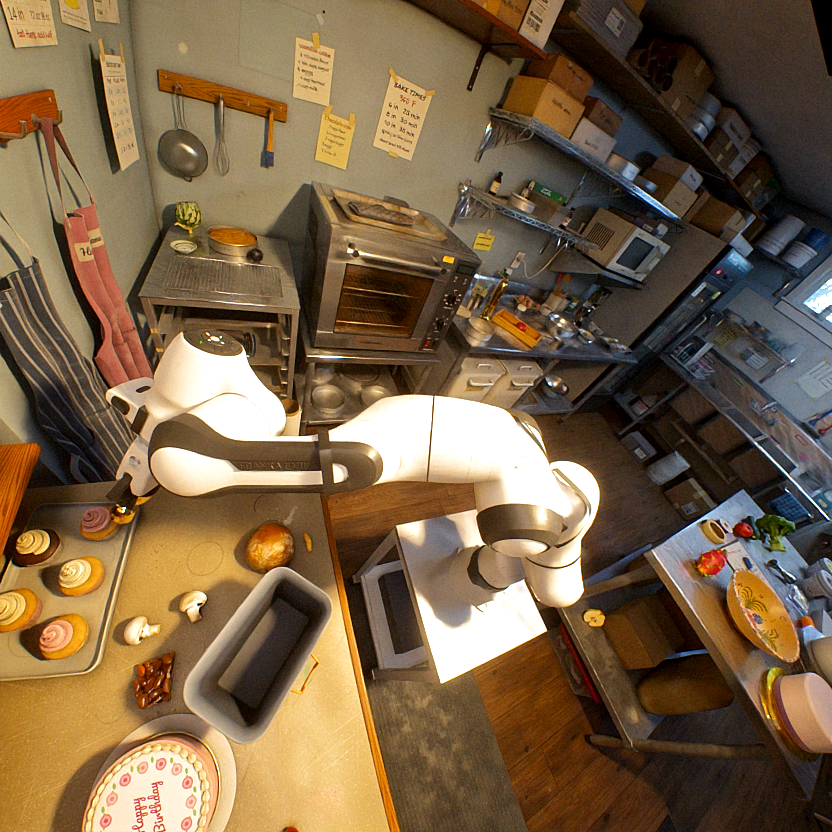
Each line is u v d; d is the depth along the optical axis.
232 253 1.235
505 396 2.088
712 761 1.298
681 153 1.765
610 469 2.716
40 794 0.307
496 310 1.969
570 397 2.938
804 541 2.126
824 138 1.118
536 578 0.563
